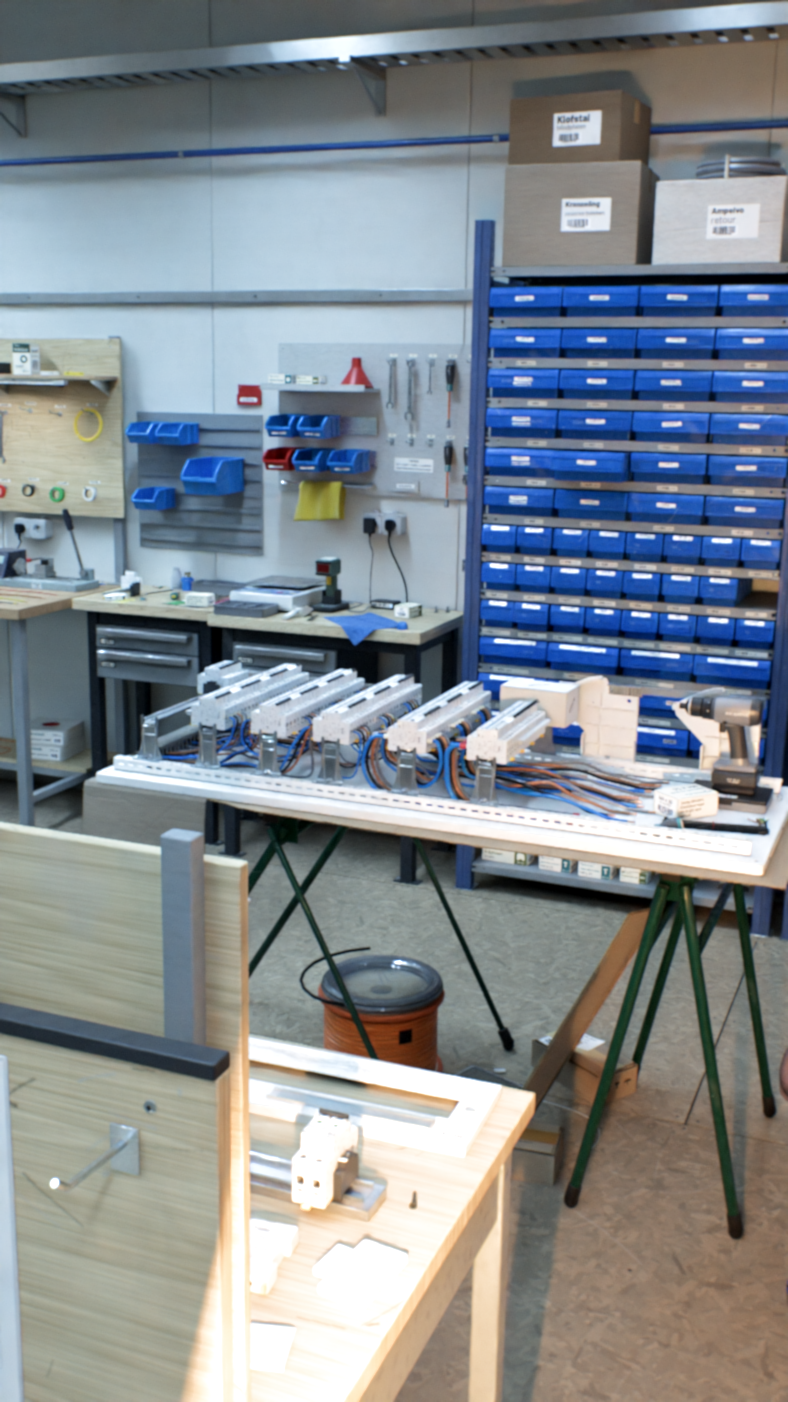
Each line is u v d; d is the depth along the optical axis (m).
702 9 4.131
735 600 4.297
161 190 5.213
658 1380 2.455
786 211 4.066
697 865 2.667
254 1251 1.323
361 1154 1.525
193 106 5.097
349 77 4.857
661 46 4.356
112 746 5.806
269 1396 1.159
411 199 4.862
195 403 5.339
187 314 5.276
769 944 4.393
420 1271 1.325
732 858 2.657
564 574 4.450
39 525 5.673
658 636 4.443
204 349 5.278
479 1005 3.926
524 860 4.769
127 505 5.544
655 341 4.198
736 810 2.954
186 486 5.170
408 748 2.925
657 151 4.524
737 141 4.427
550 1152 3.035
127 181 5.258
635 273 4.191
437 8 4.696
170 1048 0.898
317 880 4.888
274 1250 1.325
